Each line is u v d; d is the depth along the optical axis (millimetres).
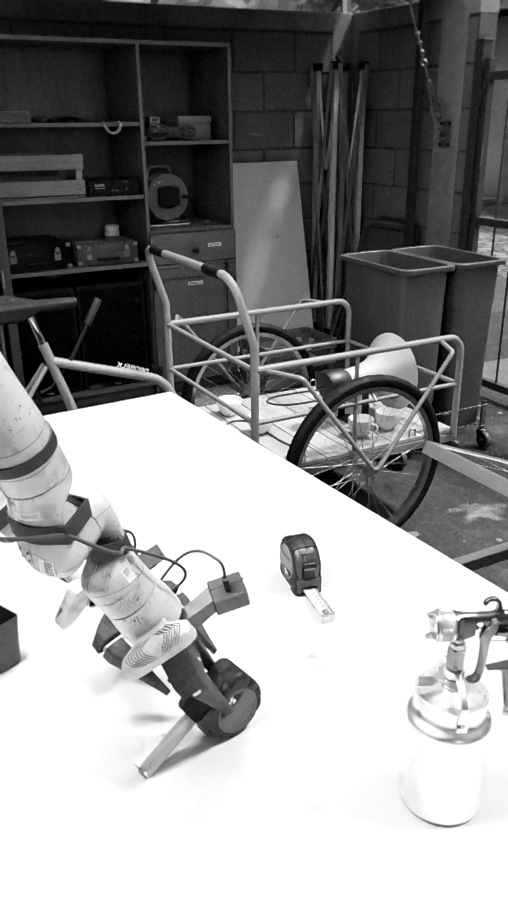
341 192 5182
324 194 5191
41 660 1212
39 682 1166
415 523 3154
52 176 4282
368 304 3593
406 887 856
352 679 1164
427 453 1828
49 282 4348
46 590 1390
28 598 1368
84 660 1211
